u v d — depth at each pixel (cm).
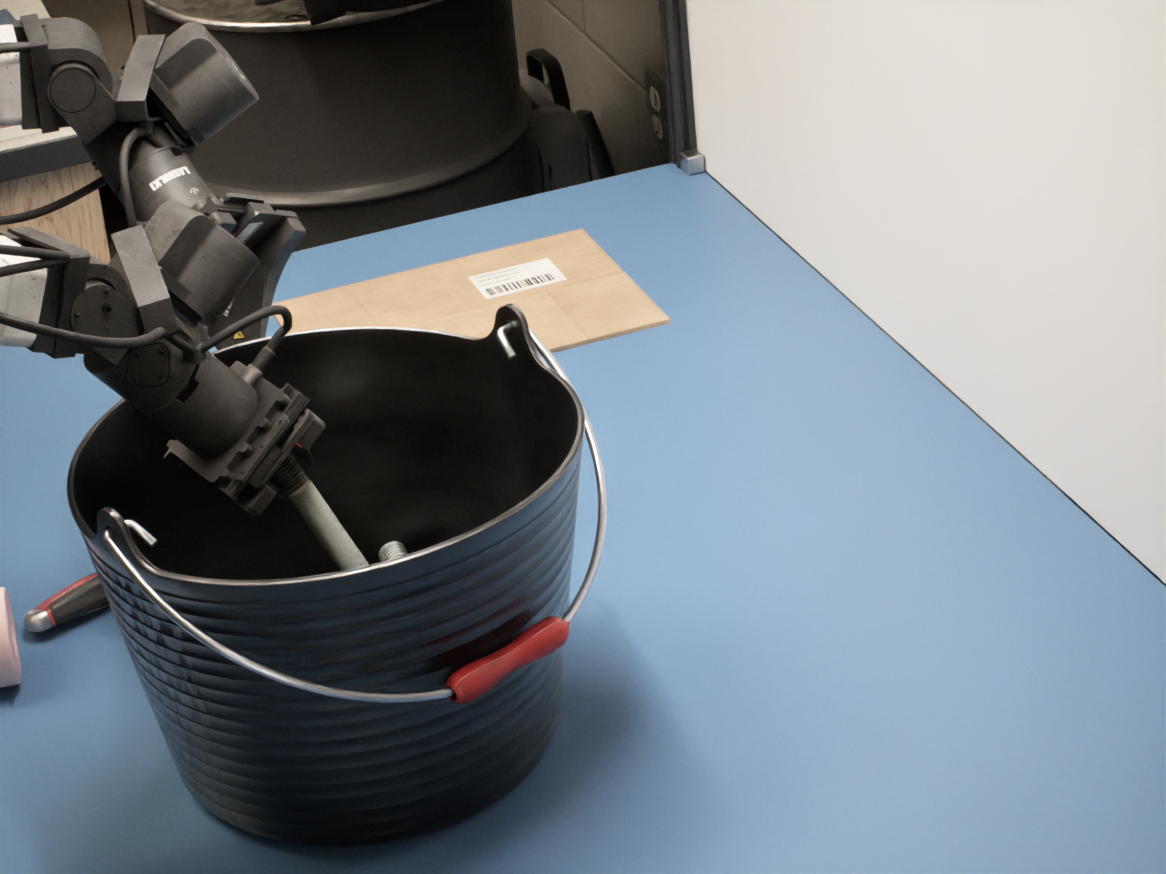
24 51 197.4
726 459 226.8
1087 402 210.5
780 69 251.2
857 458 225.2
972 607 205.2
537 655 181.3
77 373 249.7
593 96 426.2
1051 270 210.9
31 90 199.5
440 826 186.5
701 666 201.7
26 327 164.7
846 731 193.4
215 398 187.0
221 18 346.0
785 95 251.6
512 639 182.1
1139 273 198.1
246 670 177.1
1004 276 218.7
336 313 254.5
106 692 205.2
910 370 237.0
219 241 184.5
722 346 243.6
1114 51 193.6
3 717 203.5
